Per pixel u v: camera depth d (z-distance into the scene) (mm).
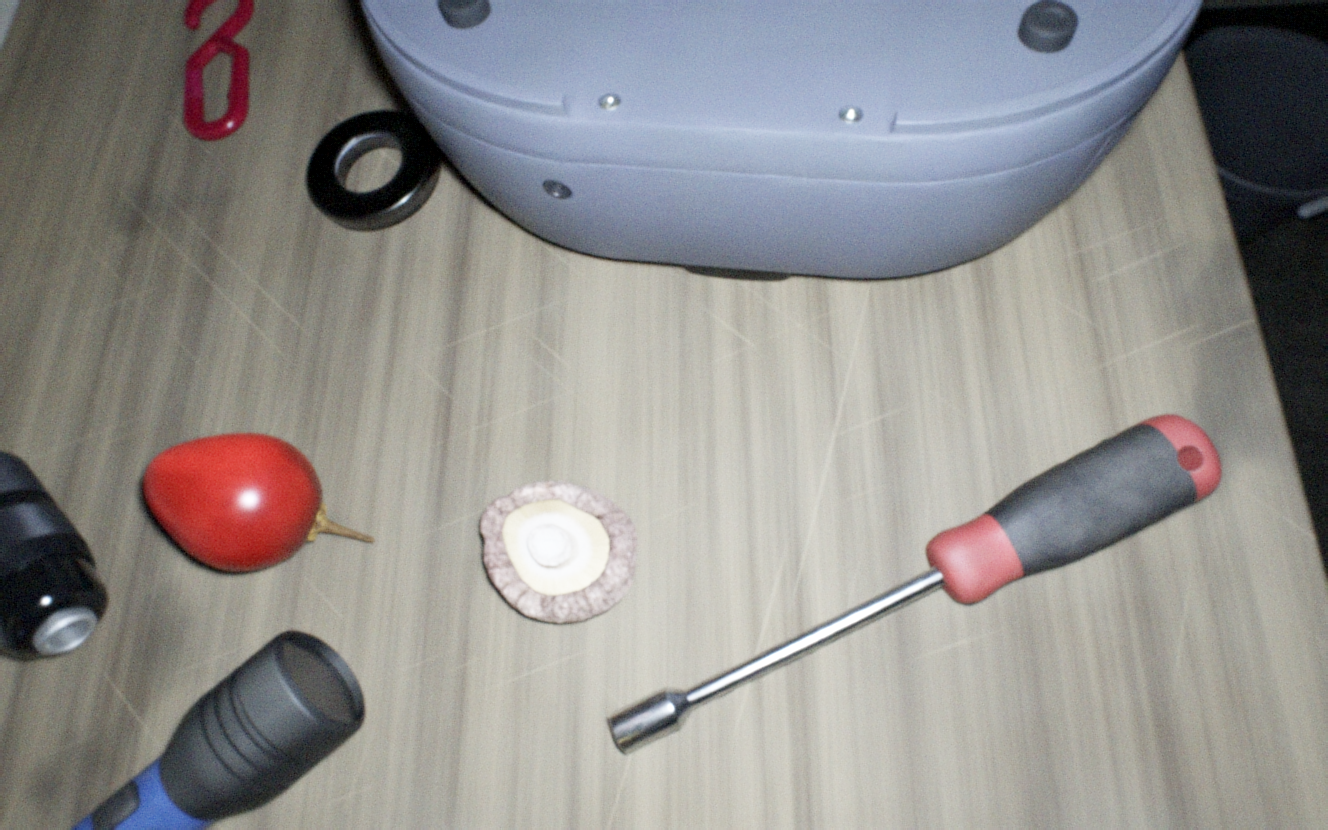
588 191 262
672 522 301
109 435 338
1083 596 278
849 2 246
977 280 322
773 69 236
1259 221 1074
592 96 238
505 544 286
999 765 263
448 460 319
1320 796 250
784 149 230
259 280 357
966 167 229
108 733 295
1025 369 307
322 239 361
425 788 278
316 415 331
